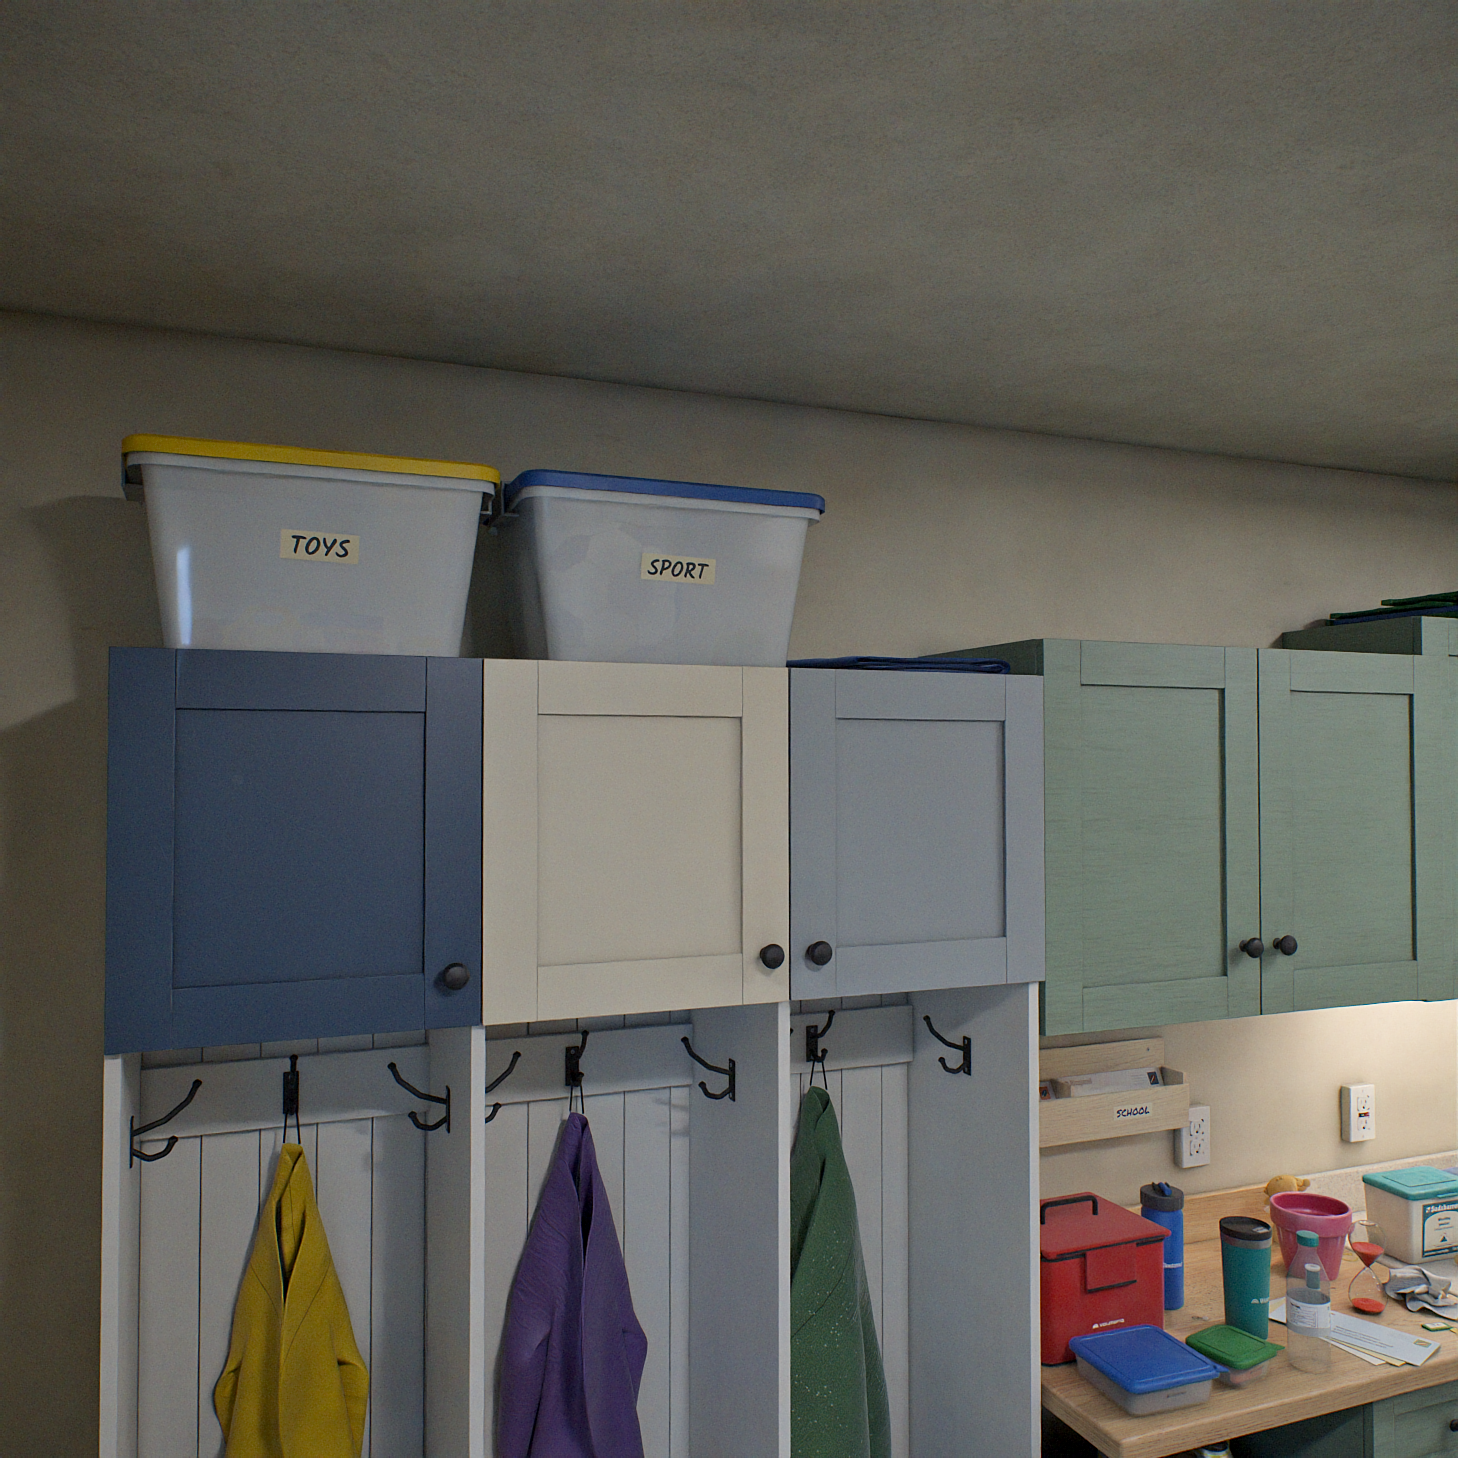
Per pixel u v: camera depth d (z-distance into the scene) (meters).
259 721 1.490
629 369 2.006
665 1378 2.058
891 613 2.268
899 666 1.868
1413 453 2.550
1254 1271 2.043
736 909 1.716
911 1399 2.221
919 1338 2.198
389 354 1.932
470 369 1.989
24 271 1.606
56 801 1.756
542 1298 1.930
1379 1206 2.424
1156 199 1.402
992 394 2.142
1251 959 2.075
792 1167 2.115
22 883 1.738
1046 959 1.921
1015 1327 1.931
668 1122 2.070
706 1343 1.998
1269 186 1.370
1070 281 1.640
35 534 1.754
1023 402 2.190
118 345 1.799
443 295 1.689
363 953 1.529
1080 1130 2.302
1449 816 2.330
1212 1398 1.866
